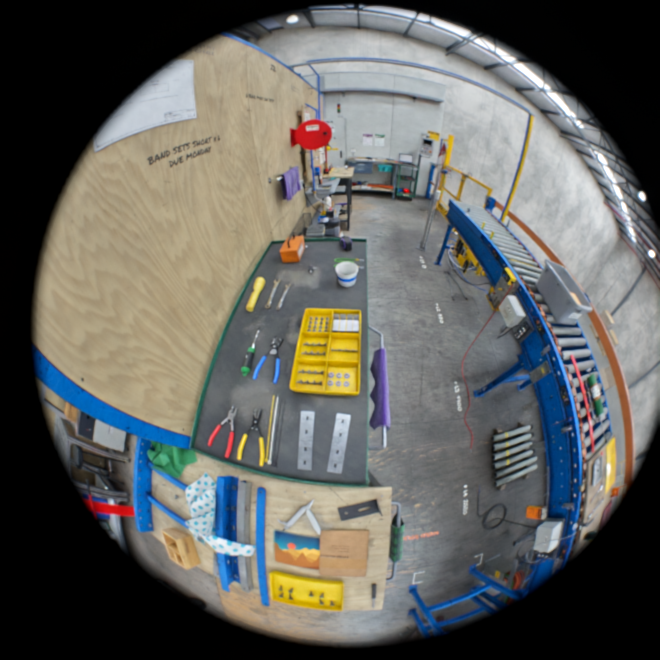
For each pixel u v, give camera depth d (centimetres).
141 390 29.6
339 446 47.1
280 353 63.9
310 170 156.1
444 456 110.8
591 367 57.2
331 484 39.6
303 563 28.8
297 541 34.5
